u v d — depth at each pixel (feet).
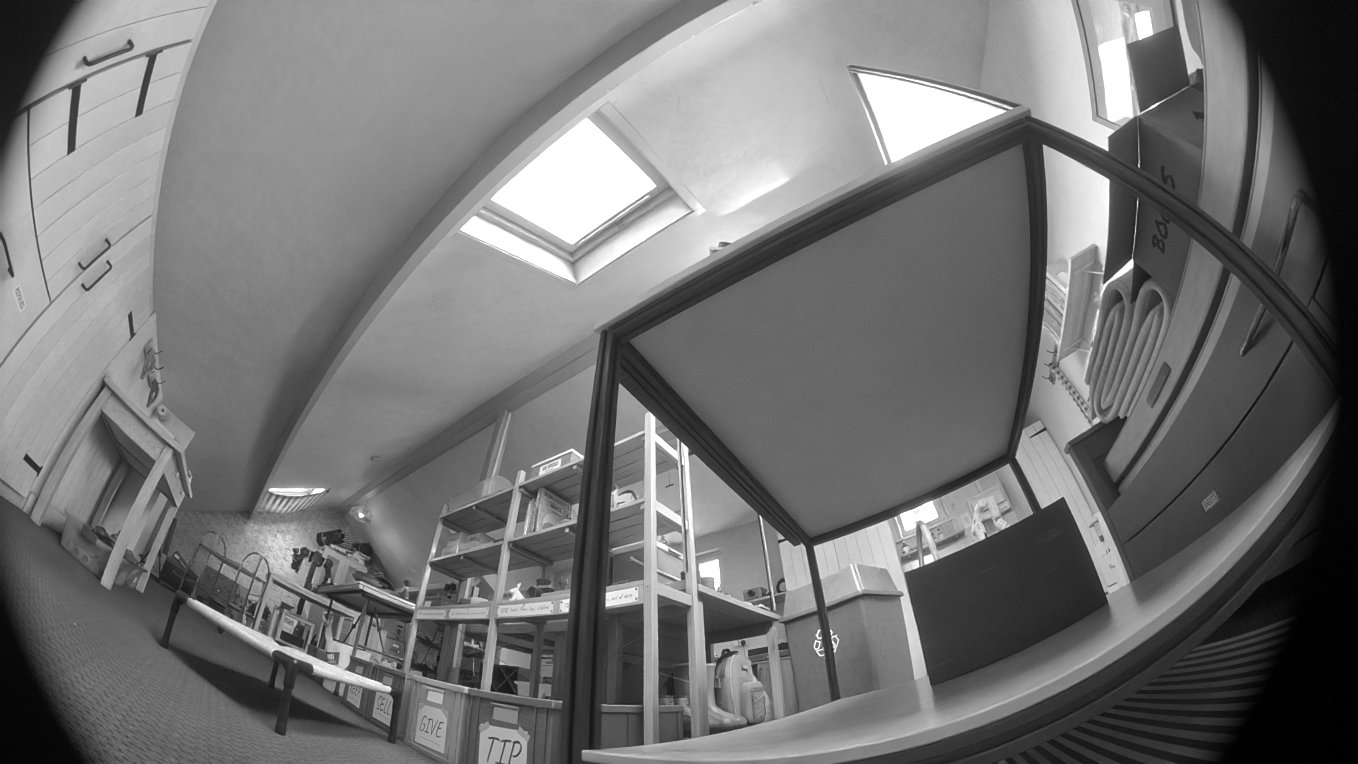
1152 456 1.359
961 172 1.666
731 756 0.750
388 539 16.665
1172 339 1.112
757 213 6.998
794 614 5.723
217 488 9.343
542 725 2.322
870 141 5.672
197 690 1.082
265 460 9.044
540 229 6.511
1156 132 0.705
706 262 2.195
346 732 2.303
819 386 2.845
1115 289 1.812
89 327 1.452
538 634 5.380
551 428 11.156
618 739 2.656
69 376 1.229
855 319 2.418
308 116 2.542
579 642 1.196
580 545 1.493
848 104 4.780
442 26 2.456
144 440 2.564
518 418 11.444
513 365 9.632
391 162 3.595
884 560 8.511
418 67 2.736
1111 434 2.381
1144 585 0.730
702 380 2.794
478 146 3.945
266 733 1.209
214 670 1.816
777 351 2.612
